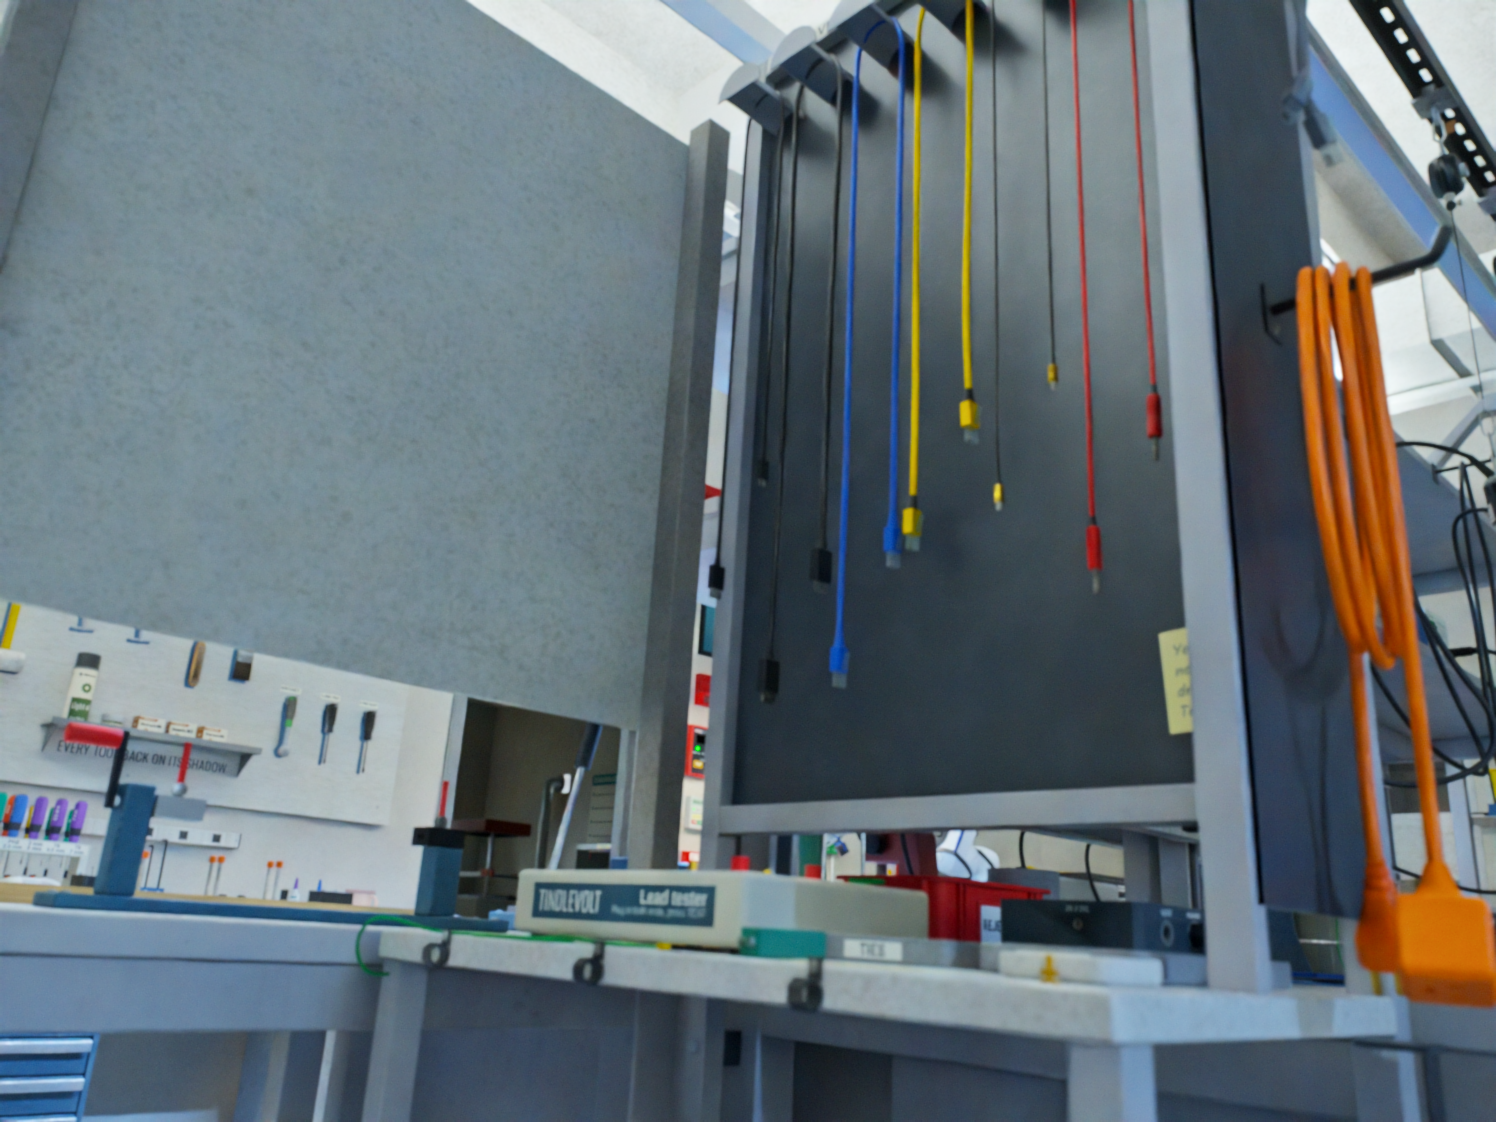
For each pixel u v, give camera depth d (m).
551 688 1.102
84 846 2.933
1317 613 0.685
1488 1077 0.662
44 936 0.739
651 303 1.290
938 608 0.982
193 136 0.955
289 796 3.782
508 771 11.010
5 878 3.111
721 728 1.113
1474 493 5.624
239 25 1.003
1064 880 1.911
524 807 10.669
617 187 1.286
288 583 0.941
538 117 1.224
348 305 1.026
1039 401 0.961
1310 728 0.645
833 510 1.103
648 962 0.647
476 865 10.967
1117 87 0.987
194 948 0.799
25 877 3.250
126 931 0.772
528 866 10.389
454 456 1.074
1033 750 0.881
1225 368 0.655
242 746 3.599
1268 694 0.613
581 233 1.236
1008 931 0.957
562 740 10.512
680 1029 1.129
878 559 1.045
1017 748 0.891
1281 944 2.371
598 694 1.139
